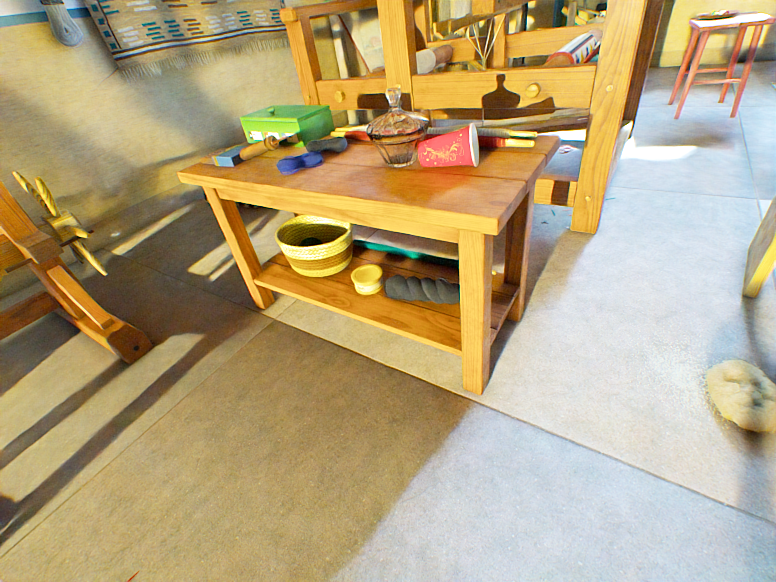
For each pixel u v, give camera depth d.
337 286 1.123
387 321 0.968
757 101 2.241
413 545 0.675
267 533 0.726
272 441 0.885
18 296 1.632
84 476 0.883
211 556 0.708
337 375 1.017
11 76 1.515
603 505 0.683
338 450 0.843
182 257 1.703
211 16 2.054
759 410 0.741
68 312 1.315
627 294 1.105
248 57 2.344
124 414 1.016
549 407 0.852
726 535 0.623
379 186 0.734
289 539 0.712
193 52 2.044
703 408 0.799
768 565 0.585
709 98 2.411
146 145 1.979
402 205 0.656
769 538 0.611
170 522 0.769
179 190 2.174
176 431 0.947
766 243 0.976
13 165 1.577
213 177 0.940
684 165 1.713
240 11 2.206
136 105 1.900
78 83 1.693
